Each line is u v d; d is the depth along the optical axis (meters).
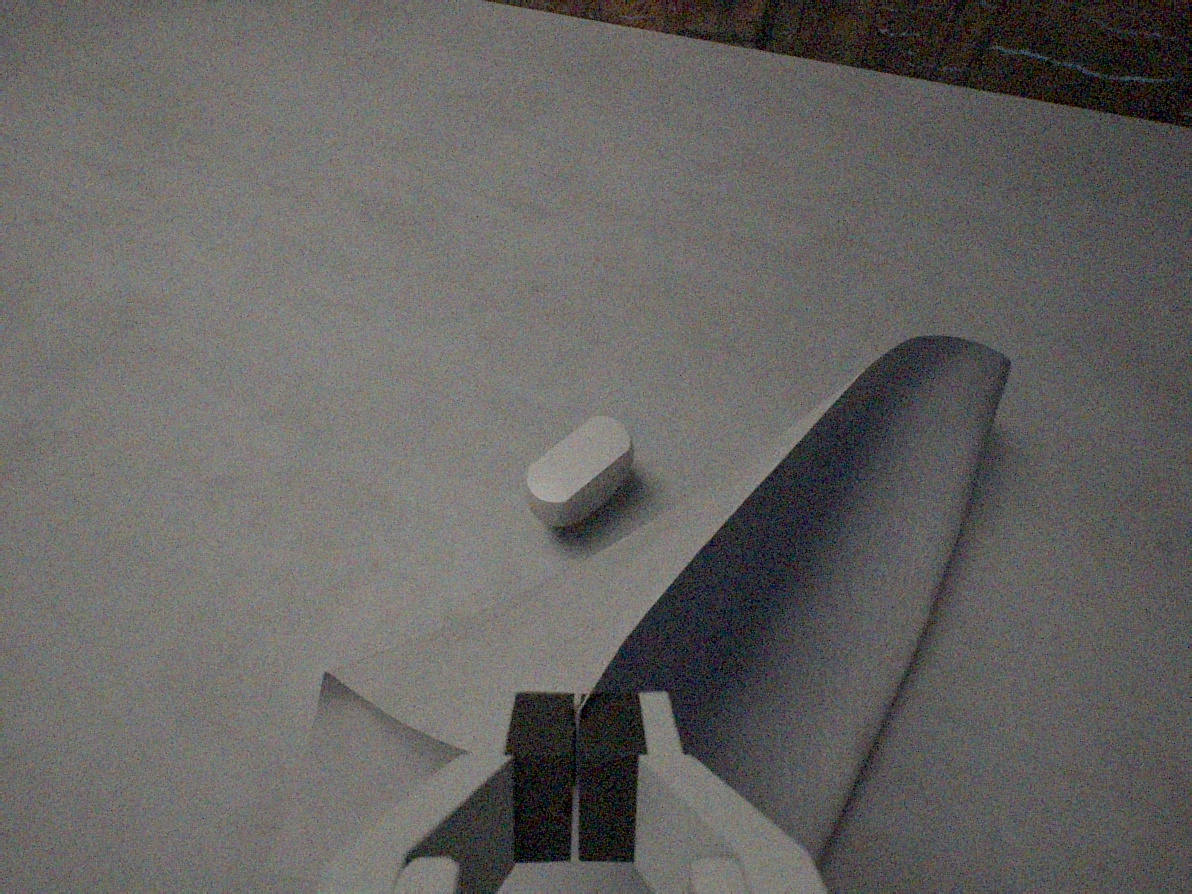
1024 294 0.373
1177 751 0.240
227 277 0.369
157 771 0.230
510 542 0.281
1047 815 0.228
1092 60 0.459
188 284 0.365
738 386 0.332
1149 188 0.432
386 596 0.267
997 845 0.222
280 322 0.351
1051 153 0.453
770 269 0.381
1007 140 0.461
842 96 0.489
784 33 0.510
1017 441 0.316
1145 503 0.298
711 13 0.515
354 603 0.265
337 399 0.323
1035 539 0.287
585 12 0.547
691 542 0.121
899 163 0.443
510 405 0.322
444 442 0.310
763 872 0.059
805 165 0.439
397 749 0.233
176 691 0.245
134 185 0.414
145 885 0.212
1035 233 0.404
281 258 0.379
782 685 0.229
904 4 0.467
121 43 0.513
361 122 0.458
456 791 0.070
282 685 0.247
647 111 0.473
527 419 0.318
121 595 0.265
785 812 0.201
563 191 0.419
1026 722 0.244
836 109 0.479
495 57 0.512
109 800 0.225
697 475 0.302
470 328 0.351
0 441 0.305
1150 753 0.239
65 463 0.299
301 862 0.215
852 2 0.477
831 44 0.506
